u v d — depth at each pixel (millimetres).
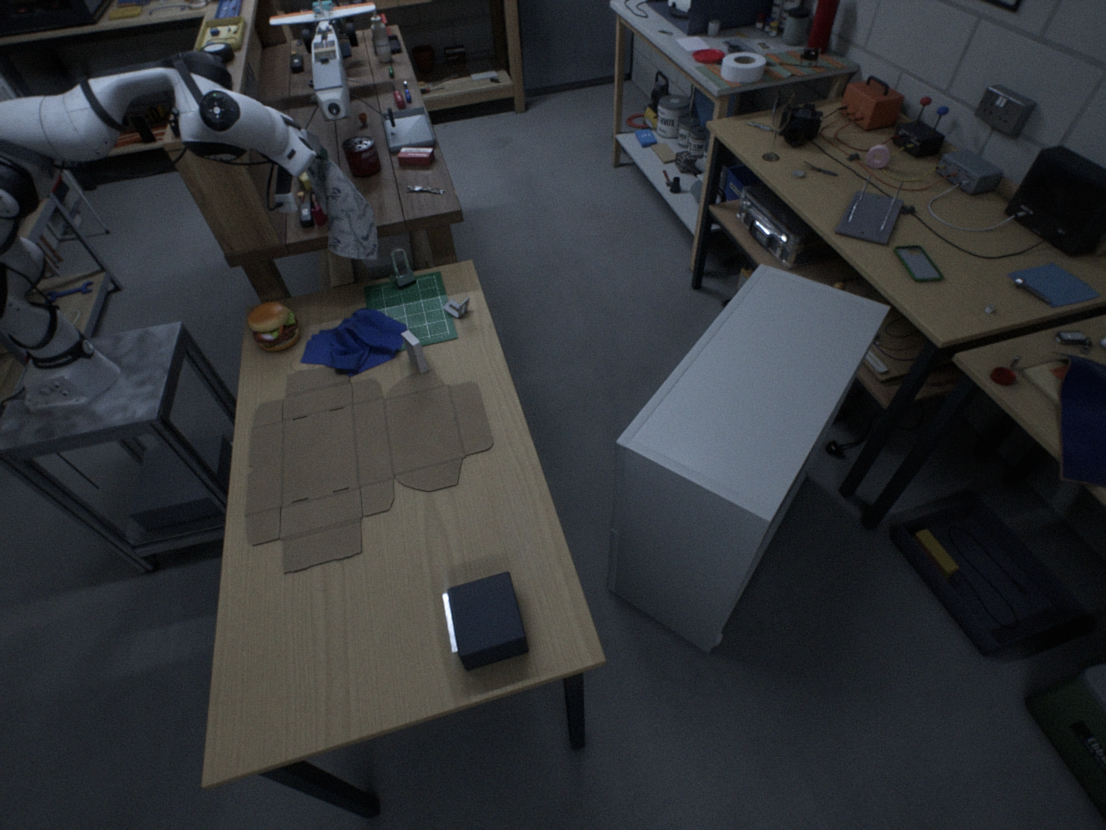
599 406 2340
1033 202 1646
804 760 1522
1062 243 1598
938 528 1920
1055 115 1650
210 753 918
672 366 2461
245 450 1308
